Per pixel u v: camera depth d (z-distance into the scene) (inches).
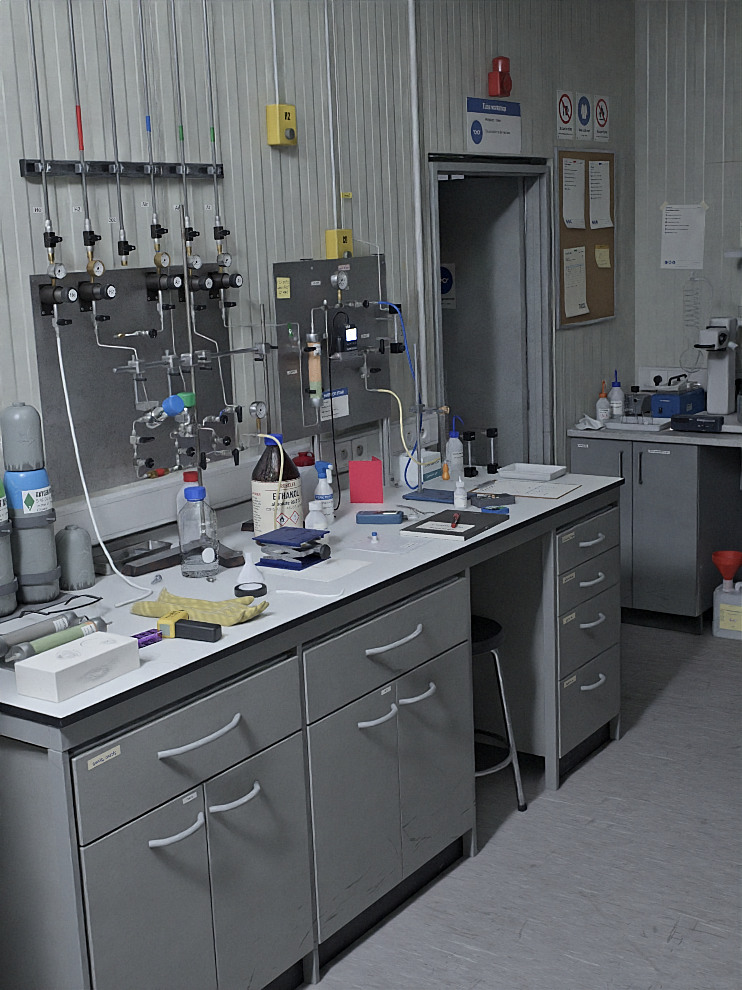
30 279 128.57
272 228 158.36
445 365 232.63
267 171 156.72
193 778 108.05
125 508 139.06
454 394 232.45
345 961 129.31
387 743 132.03
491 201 219.90
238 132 151.90
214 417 138.36
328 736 123.45
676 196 239.37
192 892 109.13
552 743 164.86
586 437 227.70
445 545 141.23
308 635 119.66
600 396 233.18
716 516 226.32
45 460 132.09
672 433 219.75
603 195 231.79
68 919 99.23
